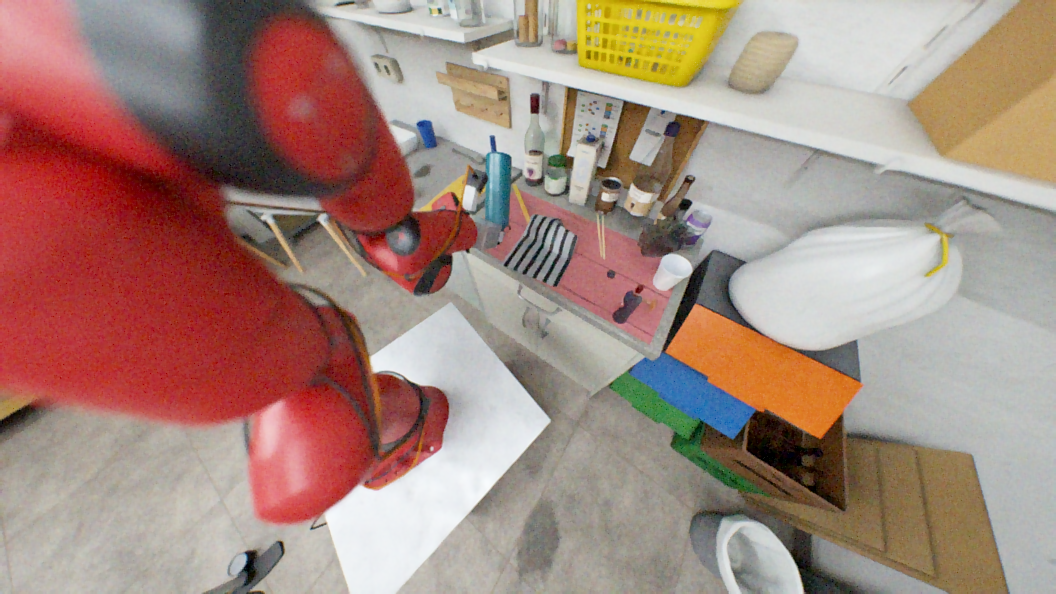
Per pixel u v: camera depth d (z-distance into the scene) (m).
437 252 0.444
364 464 0.263
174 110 0.085
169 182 0.130
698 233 0.725
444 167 1.075
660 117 0.645
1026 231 0.443
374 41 1.048
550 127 0.857
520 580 0.979
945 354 0.644
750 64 0.400
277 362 0.180
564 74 0.479
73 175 0.097
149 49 0.076
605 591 0.962
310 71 0.103
